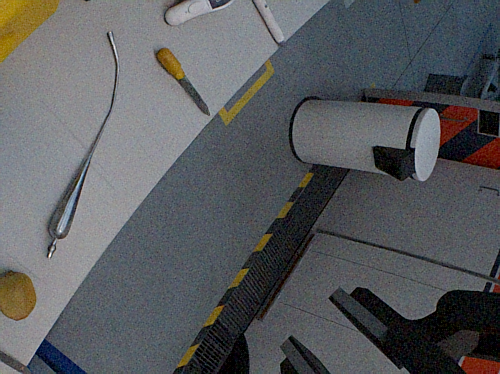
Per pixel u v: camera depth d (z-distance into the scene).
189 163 1.560
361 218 2.325
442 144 2.299
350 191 2.450
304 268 2.329
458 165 2.217
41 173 0.418
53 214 0.451
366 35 2.107
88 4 0.361
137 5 0.405
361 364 1.951
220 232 1.855
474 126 2.056
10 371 0.479
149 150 0.519
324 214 2.448
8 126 0.365
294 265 2.344
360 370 1.941
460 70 3.532
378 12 2.103
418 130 1.554
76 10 0.355
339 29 1.903
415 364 0.120
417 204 2.213
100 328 1.535
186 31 0.474
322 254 2.322
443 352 0.116
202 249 1.808
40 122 0.391
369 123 1.679
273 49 0.606
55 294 0.495
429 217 2.145
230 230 1.901
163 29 0.448
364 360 1.954
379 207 2.309
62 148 0.425
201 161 1.603
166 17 0.433
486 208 2.026
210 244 1.835
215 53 0.527
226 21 0.513
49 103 0.388
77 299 1.407
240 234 1.967
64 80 0.388
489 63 4.296
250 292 2.409
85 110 0.425
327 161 1.963
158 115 0.506
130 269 1.545
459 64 3.459
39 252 0.456
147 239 1.553
